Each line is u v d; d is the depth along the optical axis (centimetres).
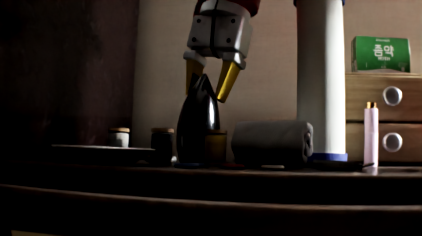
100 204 28.4
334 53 54.2
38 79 52.5
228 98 81.9
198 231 26.8
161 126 84.1
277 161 47.5
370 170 42.8
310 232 25.4
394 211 24.5
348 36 78.2
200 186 33.5
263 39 81.5
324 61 53.9
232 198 32.9
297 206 26.1
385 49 68.3
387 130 63.2
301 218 25.6
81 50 63.5
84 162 39.5
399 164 63.4
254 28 82.0
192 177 33.7
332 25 54.5
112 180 35.0
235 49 54.8
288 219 25.8
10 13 45.8
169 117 83.9
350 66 77.7
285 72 80.1
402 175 30.6
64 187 35.9
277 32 81.0
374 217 24.7
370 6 77.8
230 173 33.2
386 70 67.9
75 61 61.9
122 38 78.7
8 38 45.8
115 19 75.3
